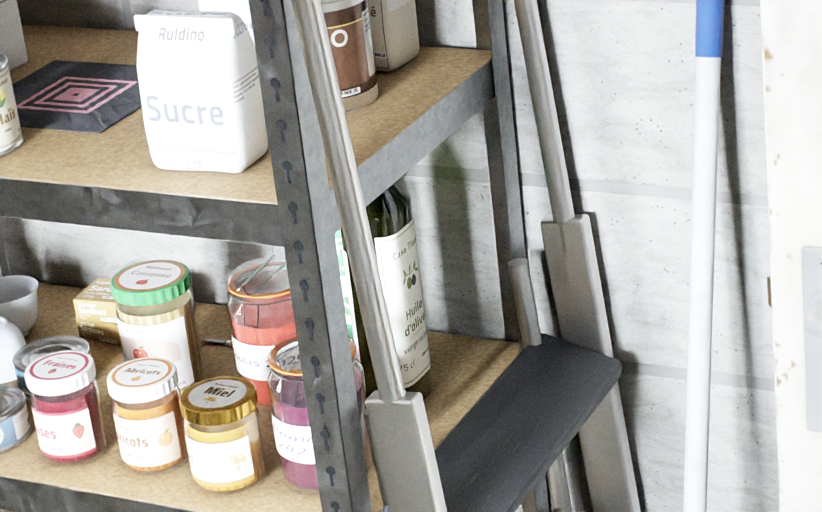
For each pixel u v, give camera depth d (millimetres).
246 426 1979
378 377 1784
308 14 1660
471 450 1972
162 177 1861
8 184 1907
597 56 2051
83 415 2063
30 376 2057
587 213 2134
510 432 2006
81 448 2074
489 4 2039
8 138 1961
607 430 2191
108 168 1897
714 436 2177
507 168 2117
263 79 1719
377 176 1866
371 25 2035
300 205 1756
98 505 2032
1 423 2115
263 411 2146
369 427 1860
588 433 2204
